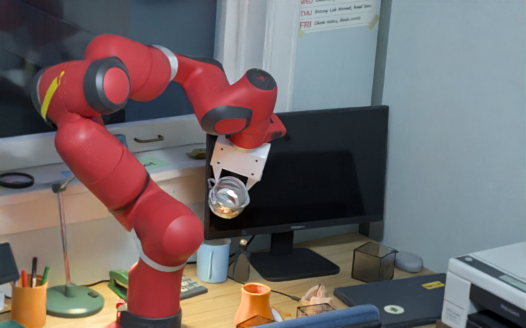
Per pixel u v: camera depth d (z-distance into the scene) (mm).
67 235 3482
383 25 3845
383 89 3877
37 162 3493
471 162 3639
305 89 3780
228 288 3558
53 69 2863
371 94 3918
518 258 3267
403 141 3837
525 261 3252
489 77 3551
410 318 3406
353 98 3885
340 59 3819
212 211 3553
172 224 2900
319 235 3956
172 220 2904
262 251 3806
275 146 3592
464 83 3624
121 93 2801
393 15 3808
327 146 3659
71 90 2807
